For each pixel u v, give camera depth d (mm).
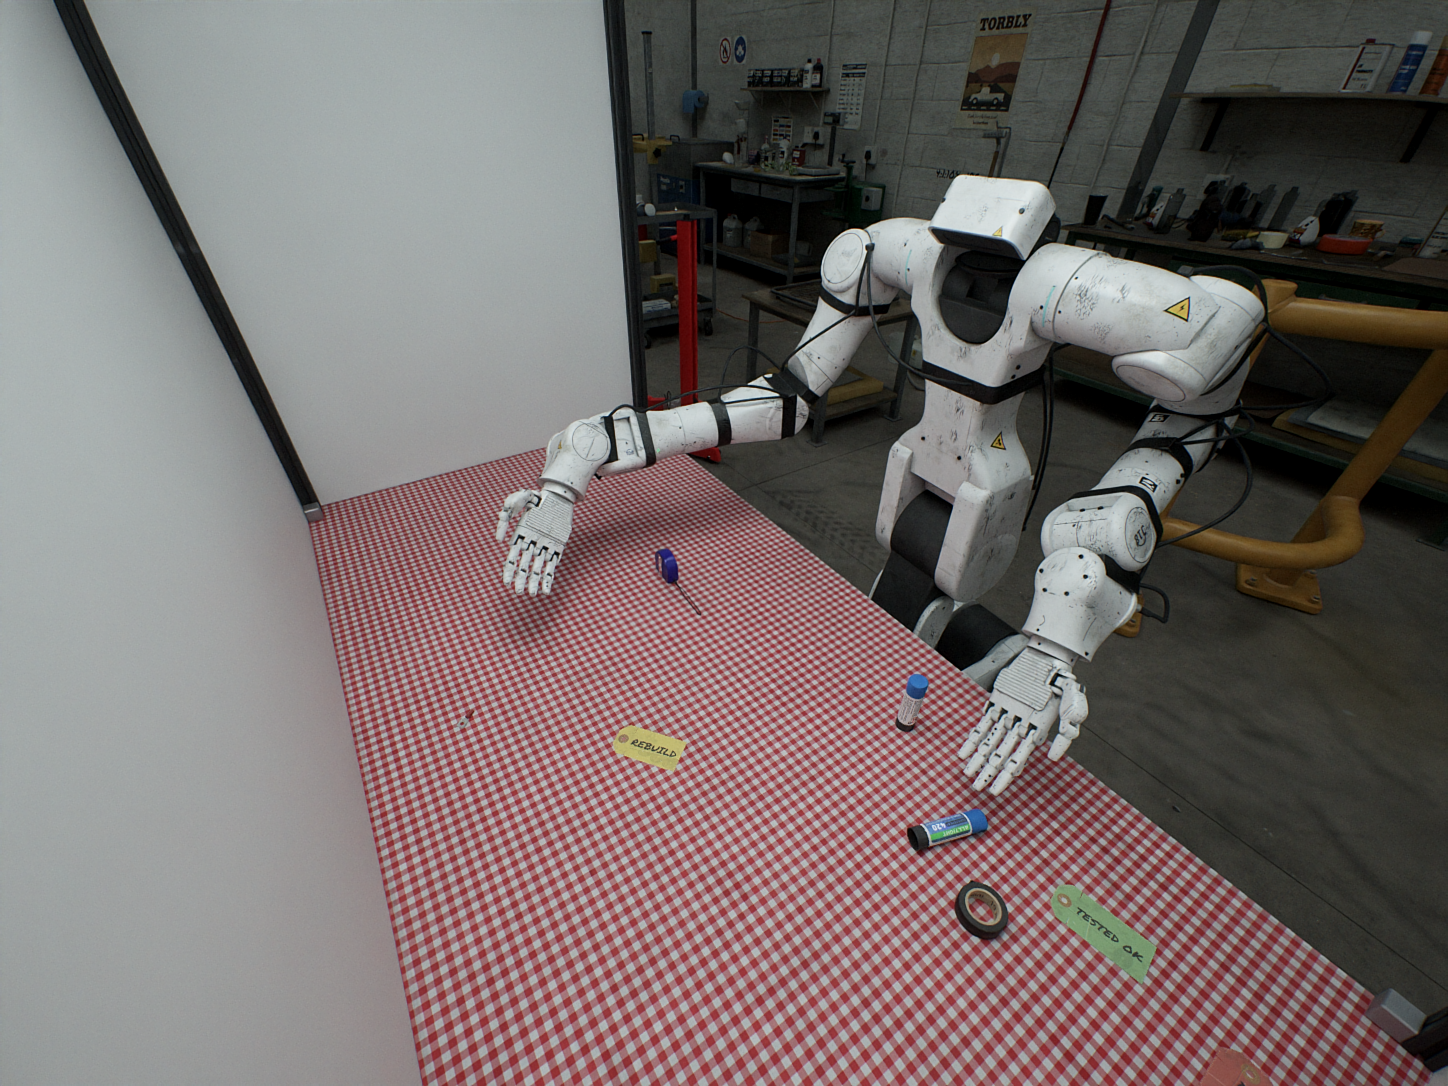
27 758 222
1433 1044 548
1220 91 2914
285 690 586
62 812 228
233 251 1011
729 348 4239
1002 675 742
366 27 961
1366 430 2616
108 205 656
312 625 853
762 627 1011
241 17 889
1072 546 729
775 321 4733
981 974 614
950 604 1103
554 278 1311
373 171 1054
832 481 2805
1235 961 628
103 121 810
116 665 304
